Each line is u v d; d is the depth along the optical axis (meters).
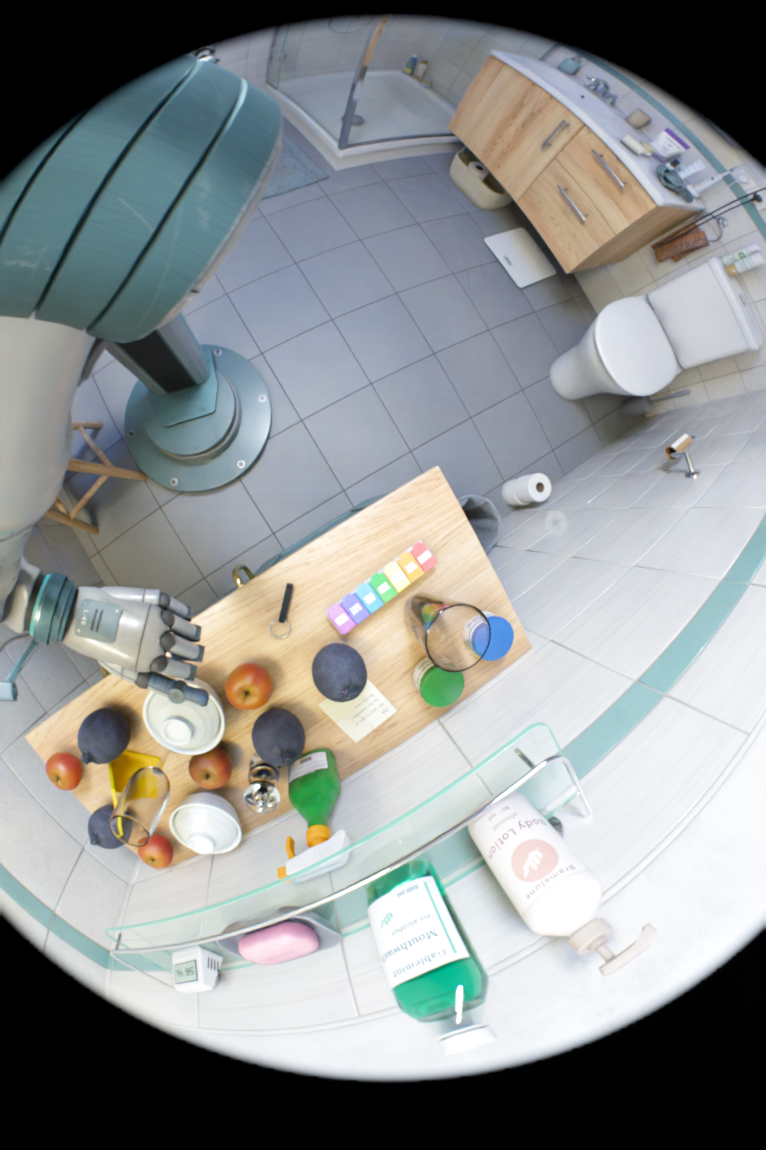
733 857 0.167
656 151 0.586
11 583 0.191
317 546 0.533
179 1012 0.163
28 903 0.209
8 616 0.216
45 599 0.225
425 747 0.556
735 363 1.050
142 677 0.277
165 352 0.773
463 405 1.410
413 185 1.269
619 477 1.146
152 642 0.274
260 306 1.189
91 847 0.464
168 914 0.380
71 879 0.354
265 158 0.054
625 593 0.615
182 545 1.203
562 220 0.988
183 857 0.512
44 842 0.364
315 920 0.247
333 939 0.258
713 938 0.103
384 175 1.233
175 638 0.295
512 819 0.262
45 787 0.463
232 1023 0.162
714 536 0.573
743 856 0.159
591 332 1.088
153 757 0.488
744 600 0.407
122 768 0.474
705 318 0.951
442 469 1.409
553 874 0.197
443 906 0.227
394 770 0.541
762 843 0.154
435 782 0.476
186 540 1.205
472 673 0.613
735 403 1.063
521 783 0.264
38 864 0.310
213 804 0.461
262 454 1.246
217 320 1.156
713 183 0.549
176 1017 0.148
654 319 1.089
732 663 0.346
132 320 0.072
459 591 0.593
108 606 0.267
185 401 1.026
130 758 0.477
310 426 1.277
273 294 1.195
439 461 1.404
